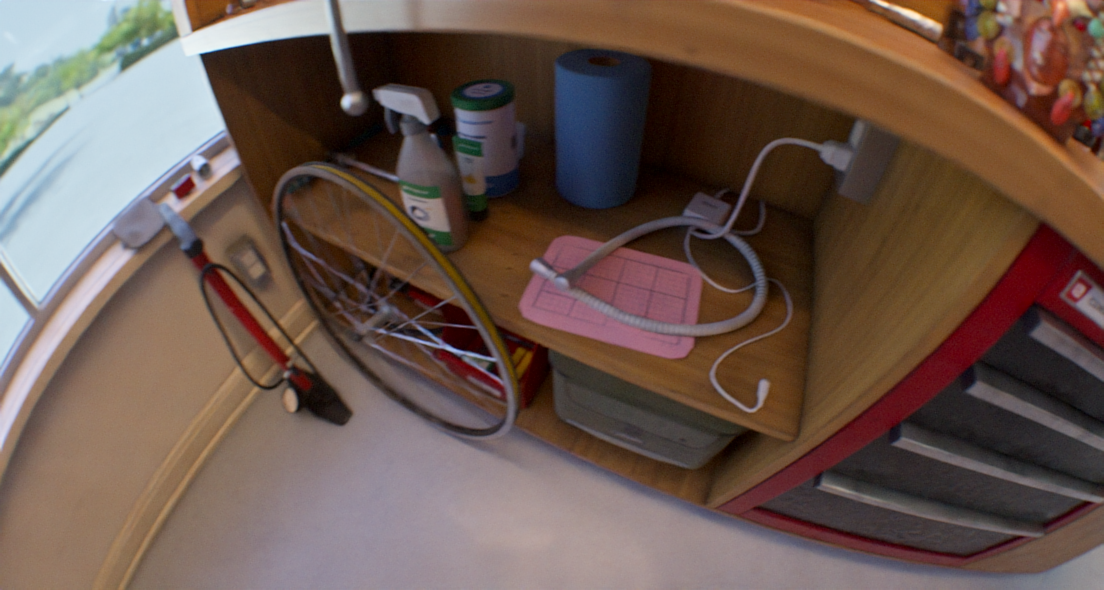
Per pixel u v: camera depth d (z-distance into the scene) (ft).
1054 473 0.677
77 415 1.164
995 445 0.826
